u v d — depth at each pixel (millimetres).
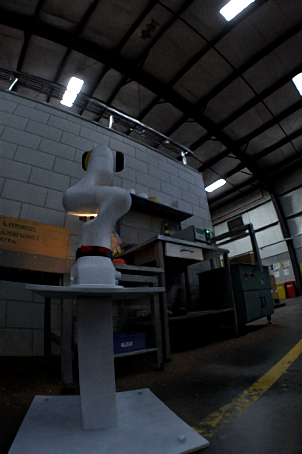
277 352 975
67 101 2541
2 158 1564
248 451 263
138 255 1777
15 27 3554
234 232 2492
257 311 1929
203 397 604
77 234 1815
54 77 6138
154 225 2453
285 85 6162
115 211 686
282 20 3889
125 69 5585
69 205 674
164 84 6889
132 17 4477
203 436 361
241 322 1780
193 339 1948
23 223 918
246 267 2050
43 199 1714
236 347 1323
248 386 625
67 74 6102
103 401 443
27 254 788
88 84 6716
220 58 5682
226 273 1946
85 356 482
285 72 5654
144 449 316
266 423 353
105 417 424
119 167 939
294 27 3979
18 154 1677
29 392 609
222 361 1036
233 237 13492
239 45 5090
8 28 3797
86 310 534
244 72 6057
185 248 1632
